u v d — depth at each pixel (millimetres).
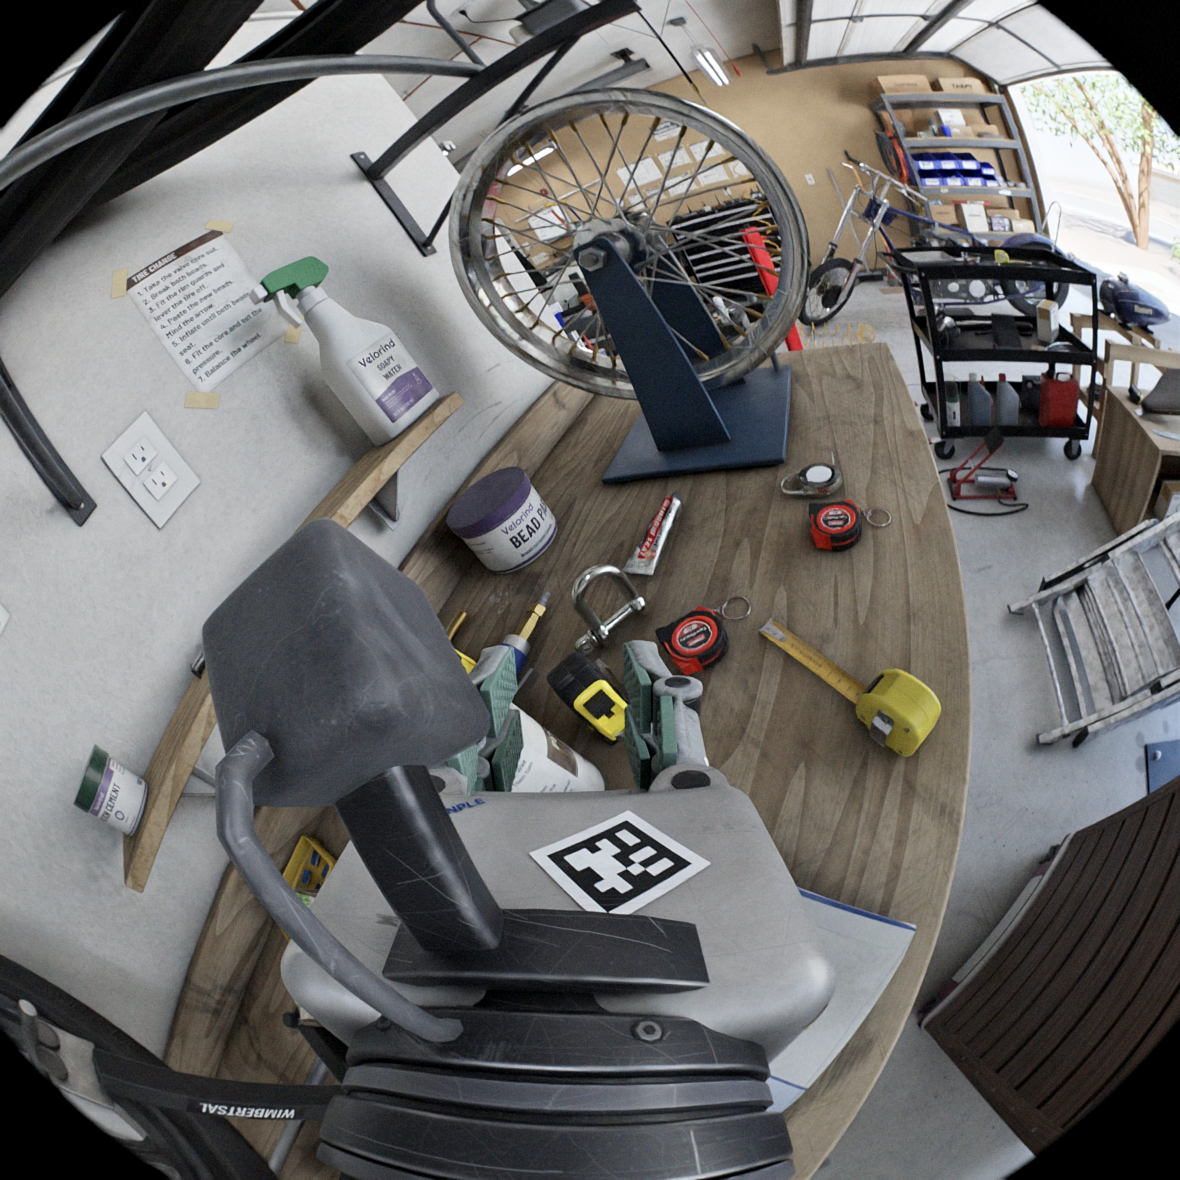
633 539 503
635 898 54
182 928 230
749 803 78
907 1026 373
